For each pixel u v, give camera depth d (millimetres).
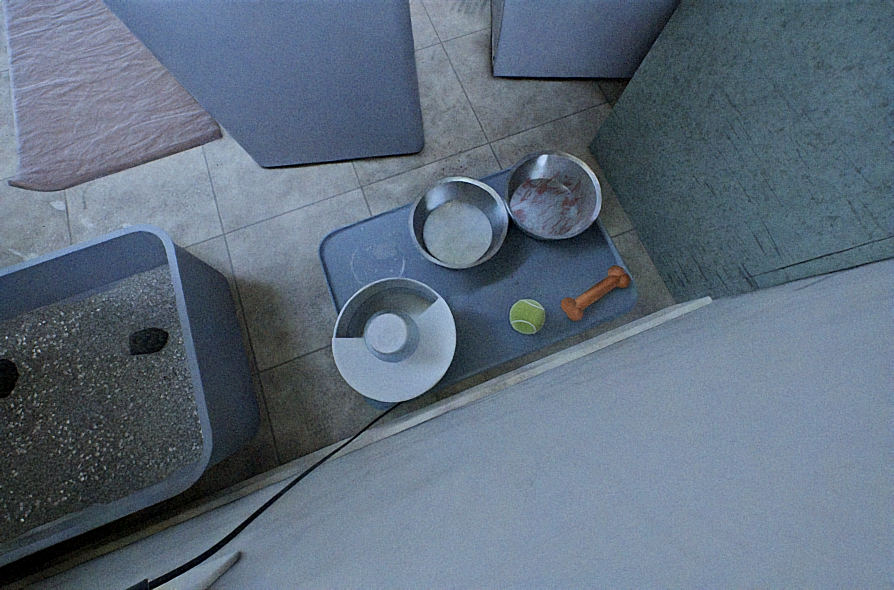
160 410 485
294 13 371
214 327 493
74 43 710
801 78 315
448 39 719
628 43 603
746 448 108
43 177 626
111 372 501
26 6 727
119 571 289
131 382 498
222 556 215
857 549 63
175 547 296
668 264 564
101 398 490
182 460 472
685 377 202
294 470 440
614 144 584
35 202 630
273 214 624
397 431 451
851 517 70
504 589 89
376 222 615
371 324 418
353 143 590
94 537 501
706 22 375
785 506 79
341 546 157
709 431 127
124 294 527
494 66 662
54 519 455
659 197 531
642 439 143
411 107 526
